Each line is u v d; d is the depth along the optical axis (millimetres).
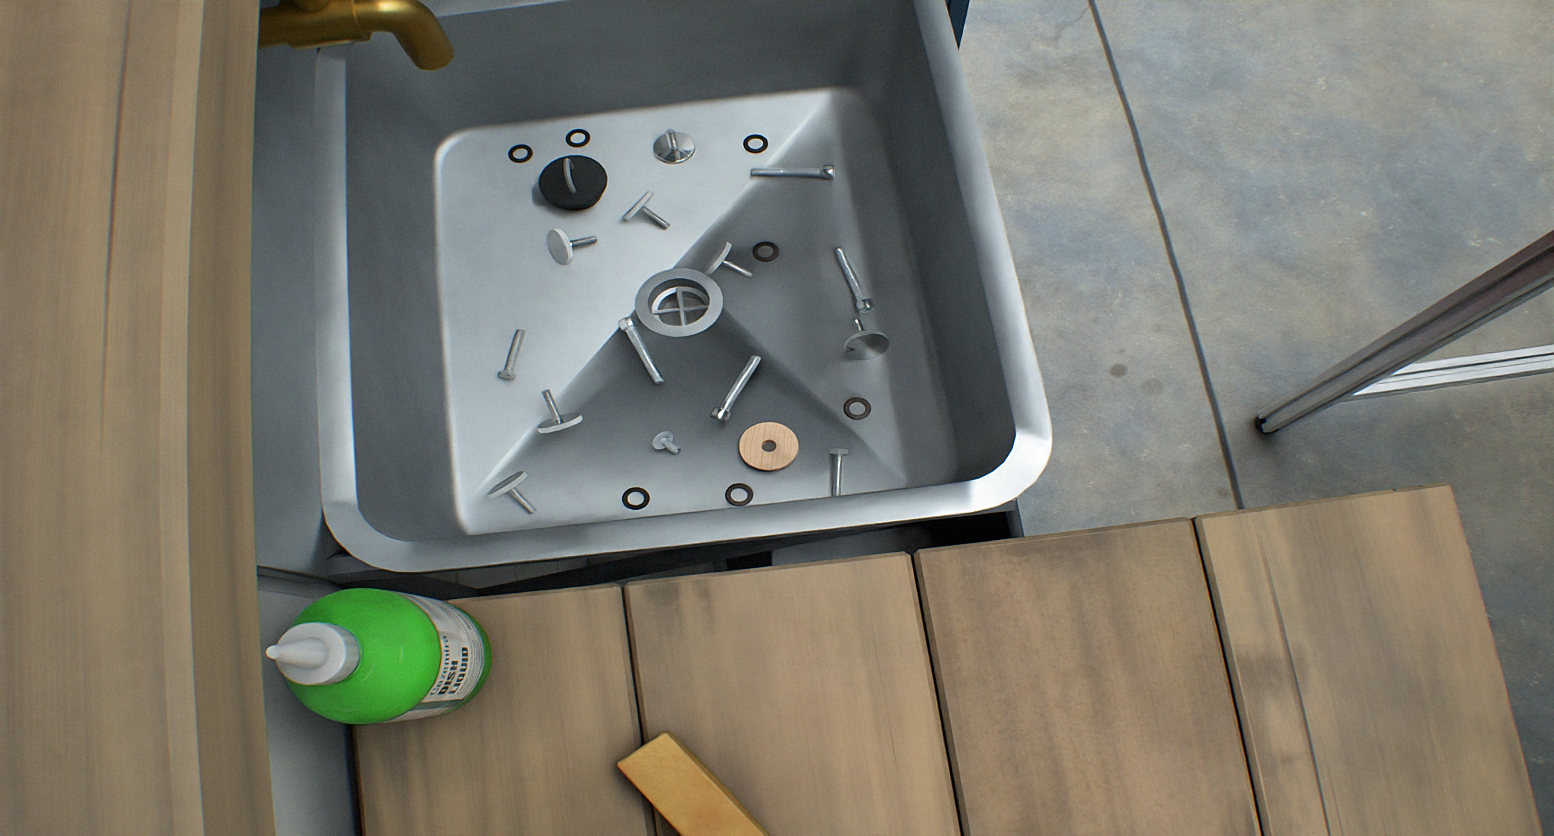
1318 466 1535
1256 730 588
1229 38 1741
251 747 123
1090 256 1634
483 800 586
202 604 119
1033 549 620
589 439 793
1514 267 933
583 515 778
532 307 823
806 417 795
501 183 854
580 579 822
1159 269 1626
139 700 112
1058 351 1592
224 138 142
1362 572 611
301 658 444
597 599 617
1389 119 1694
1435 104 1701
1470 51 1730
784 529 626
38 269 126
